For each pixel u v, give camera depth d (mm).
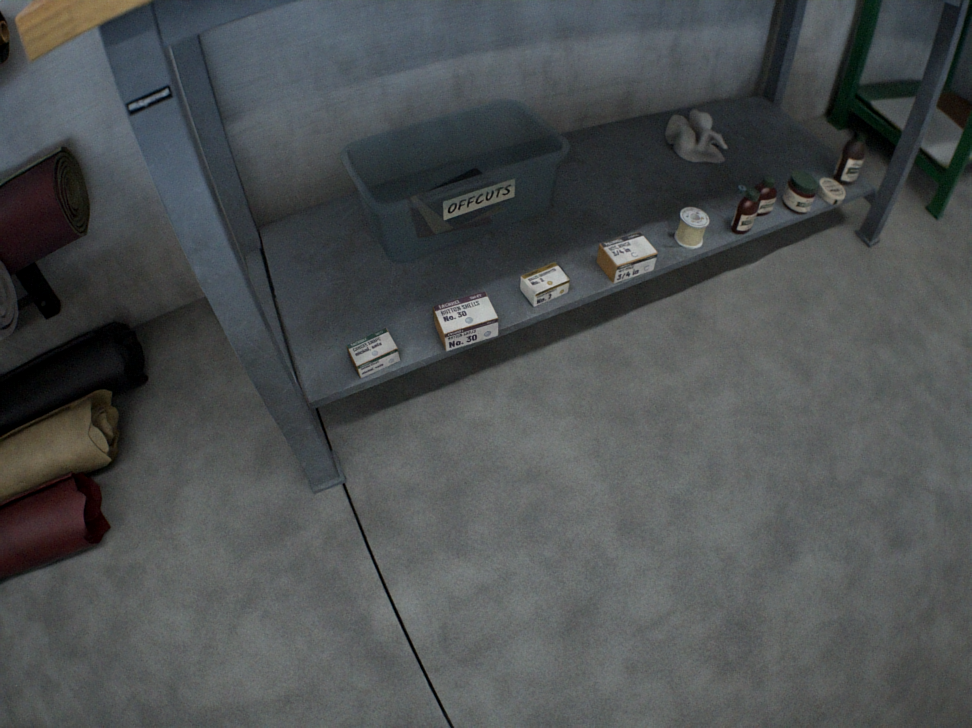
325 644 825
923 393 1083
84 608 813
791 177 1158
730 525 939
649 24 1249
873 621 789
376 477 1013
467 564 916
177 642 802
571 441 1053
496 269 1078
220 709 736
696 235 1089
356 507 977
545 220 1160
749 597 854
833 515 930
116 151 911
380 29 1007
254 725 726
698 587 874
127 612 823
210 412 1092
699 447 1037
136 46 359
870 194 1317
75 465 917
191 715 720
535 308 1020
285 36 927
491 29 1109
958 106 1776
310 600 871
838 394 1094
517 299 1033
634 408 1092
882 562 857
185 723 709
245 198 1058
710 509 960
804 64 1574
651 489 990
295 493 991
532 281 1012
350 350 927
